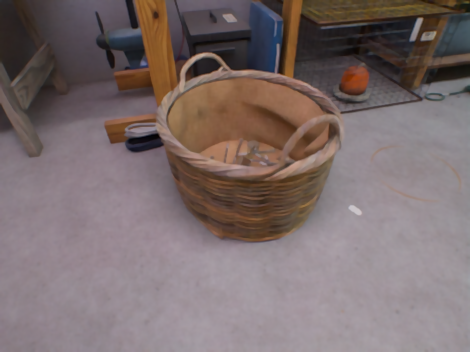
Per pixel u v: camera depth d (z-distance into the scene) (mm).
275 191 635
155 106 1349
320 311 639
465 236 776
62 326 625
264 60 1234
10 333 615
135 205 888
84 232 814
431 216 830
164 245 777
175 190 933
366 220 825
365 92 1332
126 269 726
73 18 1373
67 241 792
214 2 1474
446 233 785
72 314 644
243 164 928
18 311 650
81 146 1125
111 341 601
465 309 634
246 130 1068
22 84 1009
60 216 860
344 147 1083
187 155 624
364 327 612
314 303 653
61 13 1349
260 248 765
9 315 644
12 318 639
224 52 1076
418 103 1318
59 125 1246
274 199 655
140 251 765
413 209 851
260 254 751
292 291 675
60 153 1095
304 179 643
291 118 885
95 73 1563
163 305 656
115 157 1068
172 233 807
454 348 577
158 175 989
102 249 771
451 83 1463
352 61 1704
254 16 1286
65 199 913
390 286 678
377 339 594
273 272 712
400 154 1045
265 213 687
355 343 589
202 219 823
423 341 589
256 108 996
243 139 1096
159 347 591
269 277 703
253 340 598
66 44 1438
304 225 818
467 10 1589
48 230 822
